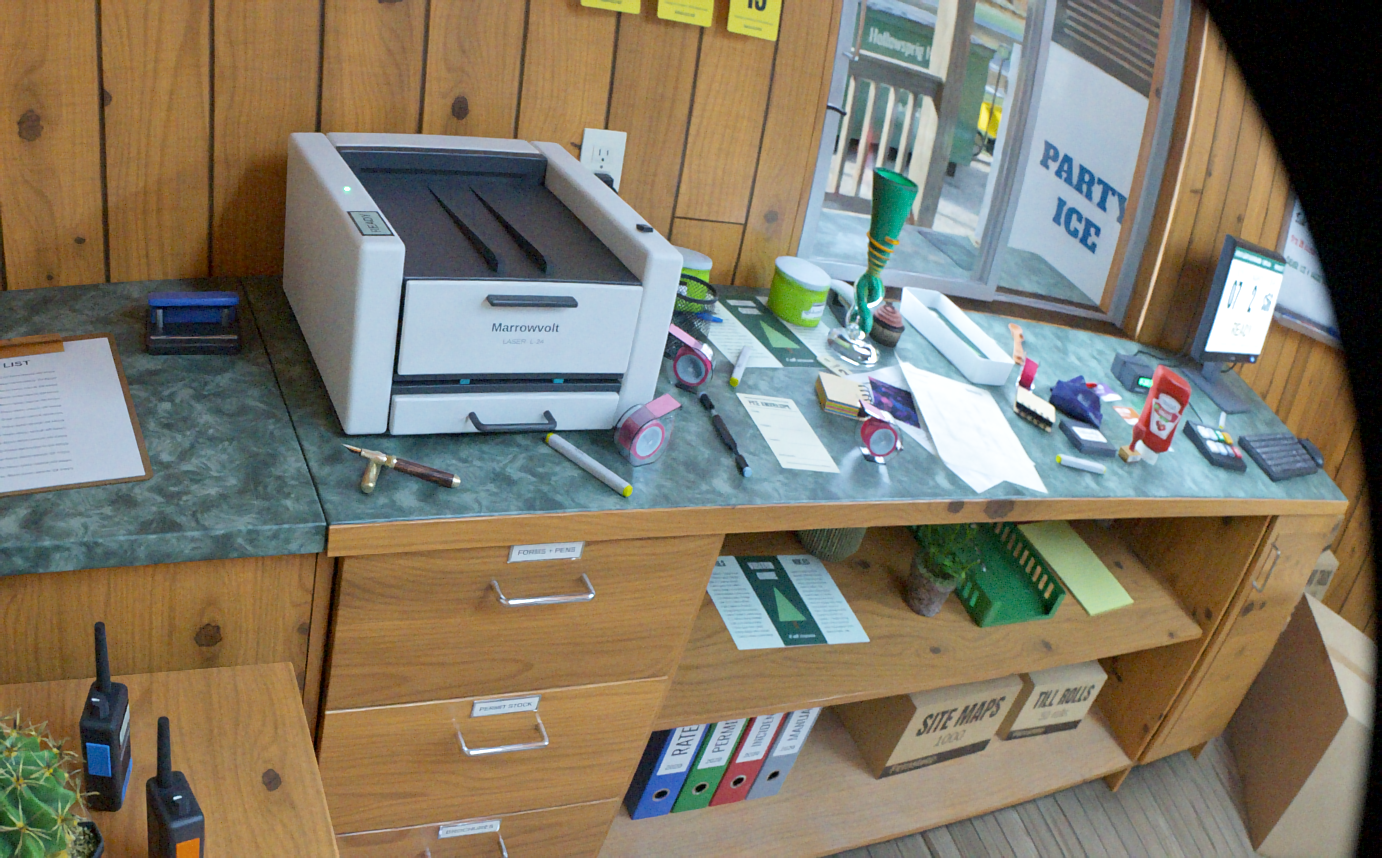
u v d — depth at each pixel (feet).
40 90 4.251
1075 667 5.937
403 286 3.516
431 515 3.631
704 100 4.400
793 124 4.467
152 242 4.790
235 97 4.352
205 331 4.430
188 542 3.600
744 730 5.581
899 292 5.286
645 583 3.981
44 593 3.811
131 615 3.917
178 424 4.025
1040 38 4.087
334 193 3.726
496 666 4.195
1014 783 5.930
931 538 5.553
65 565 3.612
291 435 3.969
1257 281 4.283
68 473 3.790
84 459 3.848
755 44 4.180
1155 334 5.325
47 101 4.288
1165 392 3.860
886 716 5.936
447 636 4.058
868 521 3.807
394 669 4.145
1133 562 5.632
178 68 4.242
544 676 4.265
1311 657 5.098
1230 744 6.358
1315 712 4.887
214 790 3.496
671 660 4.292
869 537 5.748
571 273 3.570
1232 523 4.689
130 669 4.091
